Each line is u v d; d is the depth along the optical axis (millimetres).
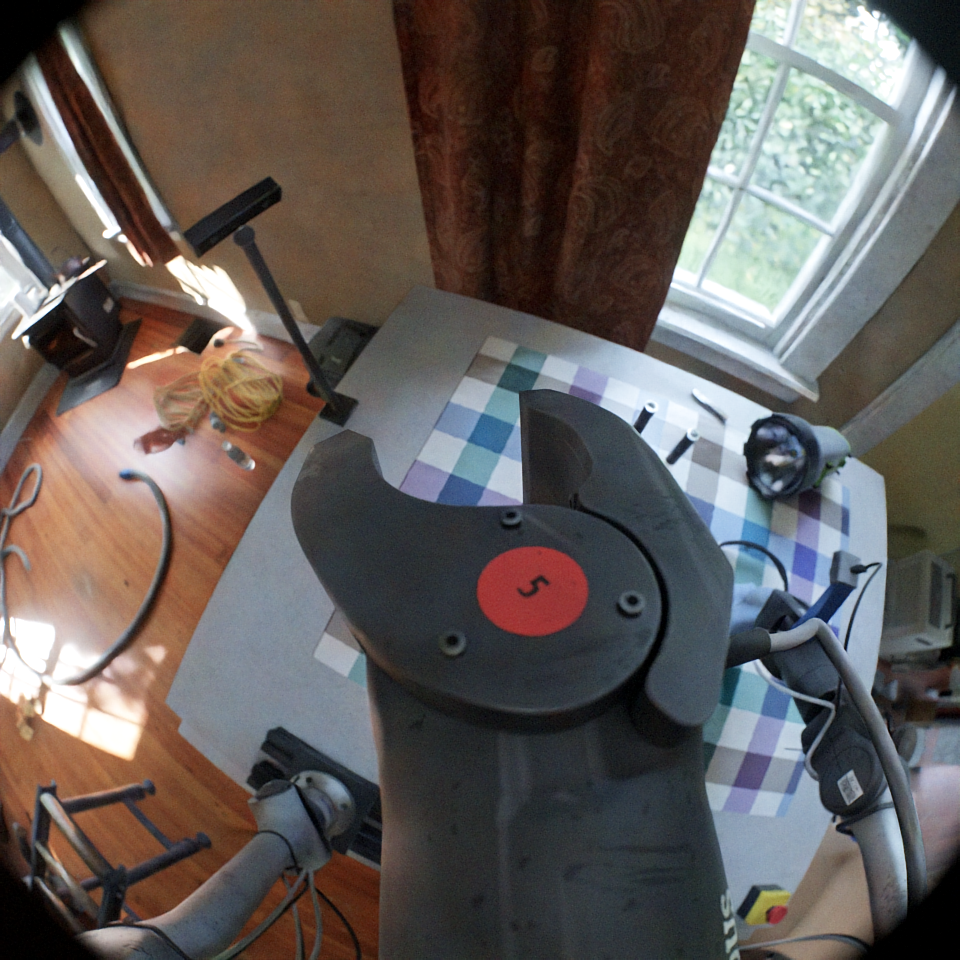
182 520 1499
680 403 707
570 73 438
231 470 1595
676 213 576
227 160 896
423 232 988
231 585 583
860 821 120
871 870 78
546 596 59
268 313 1753
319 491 91
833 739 203
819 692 253
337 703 509
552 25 339
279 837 259
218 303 1843
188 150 867
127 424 1747
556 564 64
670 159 513
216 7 359
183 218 1244
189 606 1339
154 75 543
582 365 745
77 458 1674
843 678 59
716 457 656
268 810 296
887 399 652
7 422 1655
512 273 920
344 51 517
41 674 1090
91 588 1348
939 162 193
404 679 54
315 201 996
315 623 560
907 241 358
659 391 718
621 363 747
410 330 795
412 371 749
